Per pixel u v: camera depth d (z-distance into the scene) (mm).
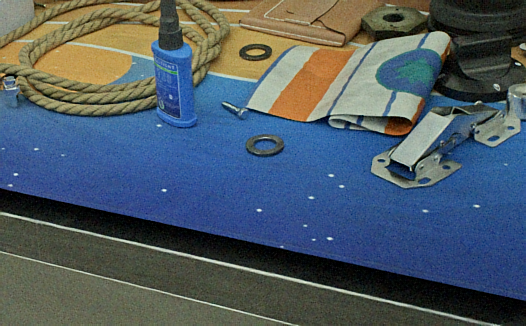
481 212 686
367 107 779
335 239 684
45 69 945
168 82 812
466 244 661
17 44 997
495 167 725
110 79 912
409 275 644
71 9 1043
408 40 839
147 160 795
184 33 956
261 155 775
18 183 793
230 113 835
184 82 804
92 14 993
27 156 824
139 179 775
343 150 769
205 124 827
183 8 992
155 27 985
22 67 875
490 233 667
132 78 907
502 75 800
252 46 919
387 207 704
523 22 851
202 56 885
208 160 783
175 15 790
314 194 728
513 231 665
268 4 969
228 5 1003
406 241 672
